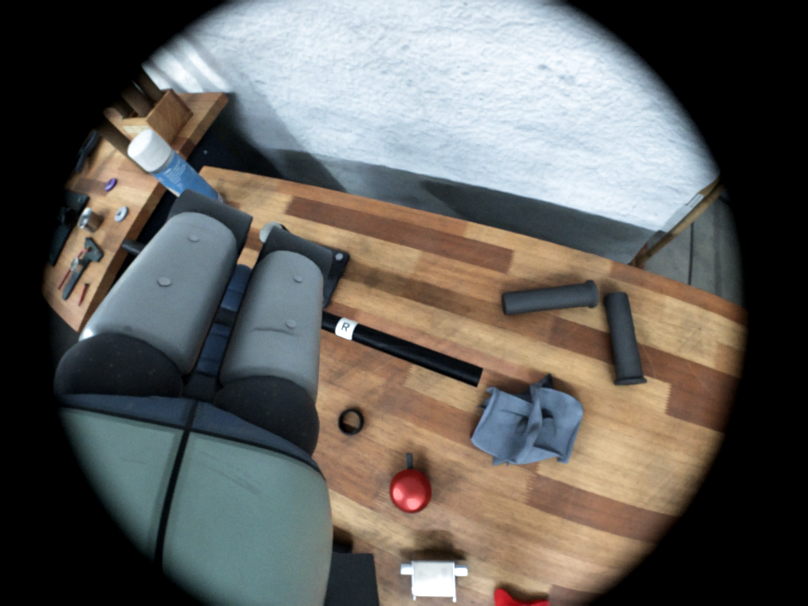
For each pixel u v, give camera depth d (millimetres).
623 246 831
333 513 399
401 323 463
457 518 373
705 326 383
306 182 1178
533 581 334
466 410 411
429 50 498
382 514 390
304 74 657
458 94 572
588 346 408
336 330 355
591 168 638
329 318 359
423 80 568
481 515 370
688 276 1187
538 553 344
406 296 475
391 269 493
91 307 606
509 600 322
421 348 332
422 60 523
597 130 535
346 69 602
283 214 565
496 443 379
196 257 58
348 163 974
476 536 363
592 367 399
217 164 829
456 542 365
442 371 322
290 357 54
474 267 470
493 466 385
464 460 393
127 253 655
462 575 351
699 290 399
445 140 716
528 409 377
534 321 431
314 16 490
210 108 723
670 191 594
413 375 437
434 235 498
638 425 367
